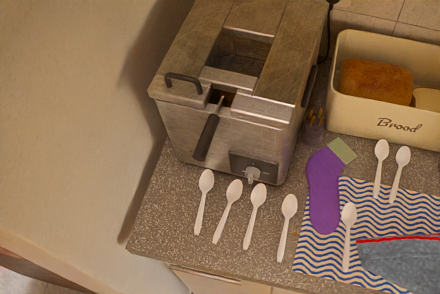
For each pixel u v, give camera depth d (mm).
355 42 865
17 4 392
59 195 563
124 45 647
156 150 904
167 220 803
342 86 821
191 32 674
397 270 753
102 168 674
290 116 609
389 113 786
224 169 815
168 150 866
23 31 413
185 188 831
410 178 850
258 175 763
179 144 767
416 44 833
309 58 655
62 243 597
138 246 781
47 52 464
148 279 1043
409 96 814
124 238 832
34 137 480
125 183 780
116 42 620
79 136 581
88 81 570
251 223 794
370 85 810
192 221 803
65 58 502
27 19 414
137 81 728
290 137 678
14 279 1657
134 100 735
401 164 854
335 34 904
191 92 623
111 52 612
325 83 945
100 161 662
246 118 621
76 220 626
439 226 808
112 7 580
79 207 626
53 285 1652
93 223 684
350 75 814
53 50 474
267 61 650
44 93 478
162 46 801
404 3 781
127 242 784
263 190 823
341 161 858
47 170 522
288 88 629
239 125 646
